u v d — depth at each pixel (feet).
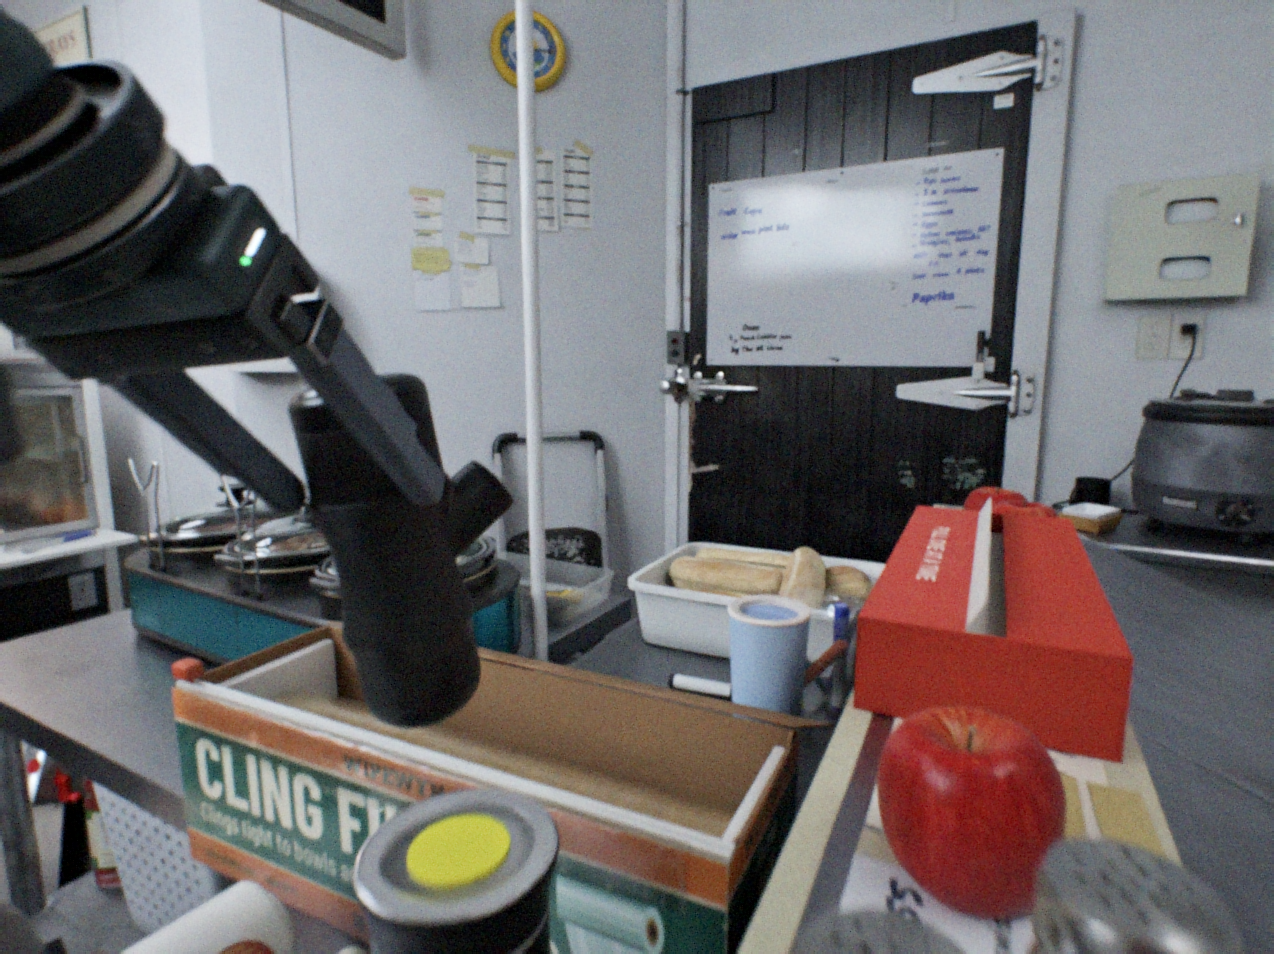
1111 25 6.053
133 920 3.660
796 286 7.491
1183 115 5.905
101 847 3.879
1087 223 6.324
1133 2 5.962
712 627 3.434
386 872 0.919
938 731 1.031
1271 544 5.229
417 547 1.102
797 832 1.114
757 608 2.600
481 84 7.509
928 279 6.866
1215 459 5.093
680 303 8.271
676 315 8.299
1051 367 6.608
